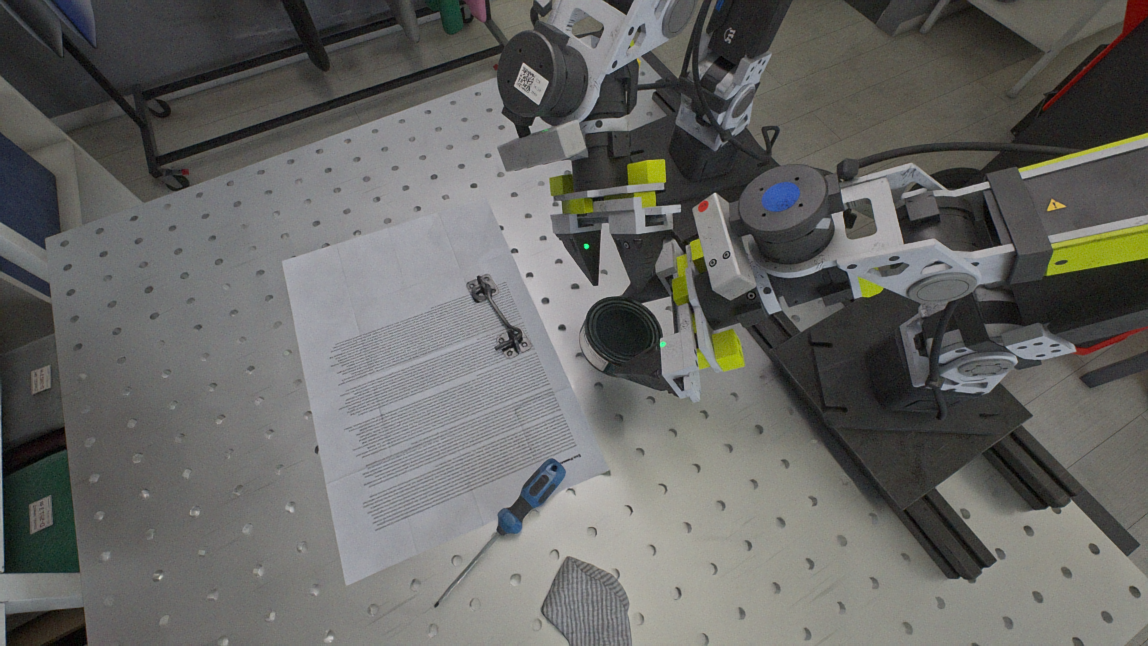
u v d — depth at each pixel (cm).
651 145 79.7
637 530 58.9
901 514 58.7
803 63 228.0
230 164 198.2
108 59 193.7
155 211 80.3
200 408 65.4
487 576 56.6
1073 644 54.9
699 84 60.4
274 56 208.1
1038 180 34.8
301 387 66.8
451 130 88.9
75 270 75.1
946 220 36.6
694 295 44.8
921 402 56.3
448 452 62.9
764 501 60.4
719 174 76.8
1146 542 136.5
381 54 229.6
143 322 71.1
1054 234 32.9
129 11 185.2
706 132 70.5
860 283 42.6
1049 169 34.5
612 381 67.4
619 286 74.2
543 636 54.0
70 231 78.4
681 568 57.0
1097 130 119.8
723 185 76.0
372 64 226.3
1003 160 147.8
